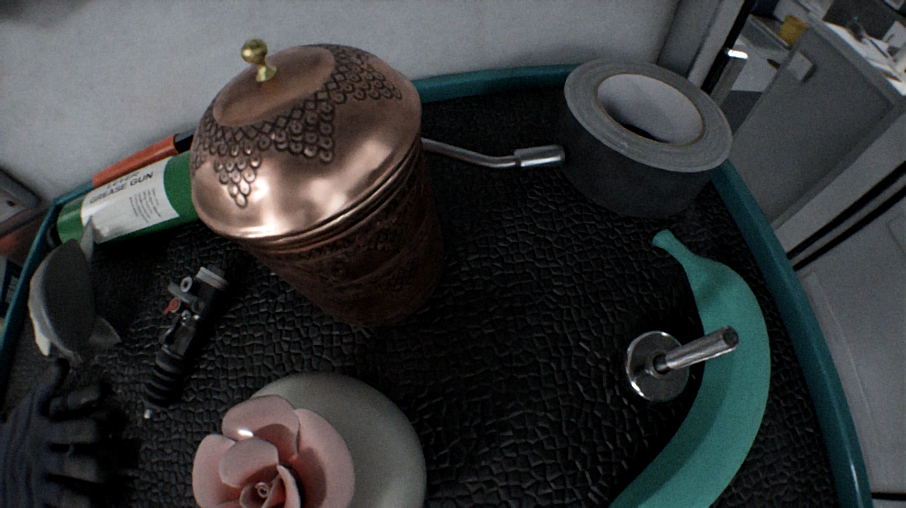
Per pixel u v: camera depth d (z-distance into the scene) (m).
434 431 0.162
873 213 0.629
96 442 0.141
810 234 0.871
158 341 0.190
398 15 0.223
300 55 0.095
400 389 0.173
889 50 0.670
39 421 0.139
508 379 0.173
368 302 0.153
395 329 0.189
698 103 0.198
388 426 0.112
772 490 0.127
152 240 0.234
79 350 0.159
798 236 0.926
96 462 0.130
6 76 0.135
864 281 0.688
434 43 0.251
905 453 0.487
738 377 0.129
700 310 0.166
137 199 0.190
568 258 0.203
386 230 0.118
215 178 0.083
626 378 0.154
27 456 0.124
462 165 0.243
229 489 0.085
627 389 0.156
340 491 0.082
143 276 0.217
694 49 0.227
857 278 0.714
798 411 0.145
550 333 0.183
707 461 0.113
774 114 1.023
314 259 0.110
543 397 0.167
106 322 0.188
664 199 0.193
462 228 0.218
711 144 0.179
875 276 0.647
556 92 0.281
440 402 0.169
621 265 0.199
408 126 0.103
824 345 0.146
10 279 0.222
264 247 0.097
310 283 0.127
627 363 0.155
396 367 0.179
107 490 0.134
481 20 0.237
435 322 0.190
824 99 0.779
